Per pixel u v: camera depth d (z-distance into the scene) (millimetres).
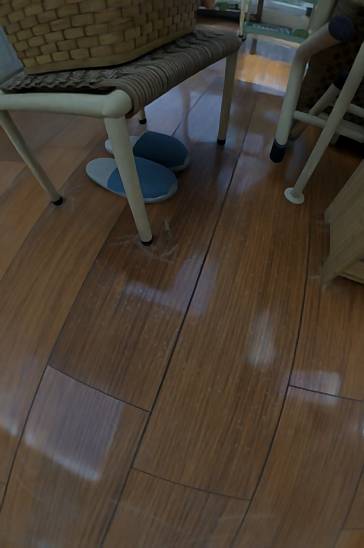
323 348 352
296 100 361
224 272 410
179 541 228
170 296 393
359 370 333
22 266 418
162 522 243
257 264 416
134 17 156
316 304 384
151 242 423
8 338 359
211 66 842
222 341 362
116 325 373
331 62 276
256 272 410
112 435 302
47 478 264
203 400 326
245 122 612
